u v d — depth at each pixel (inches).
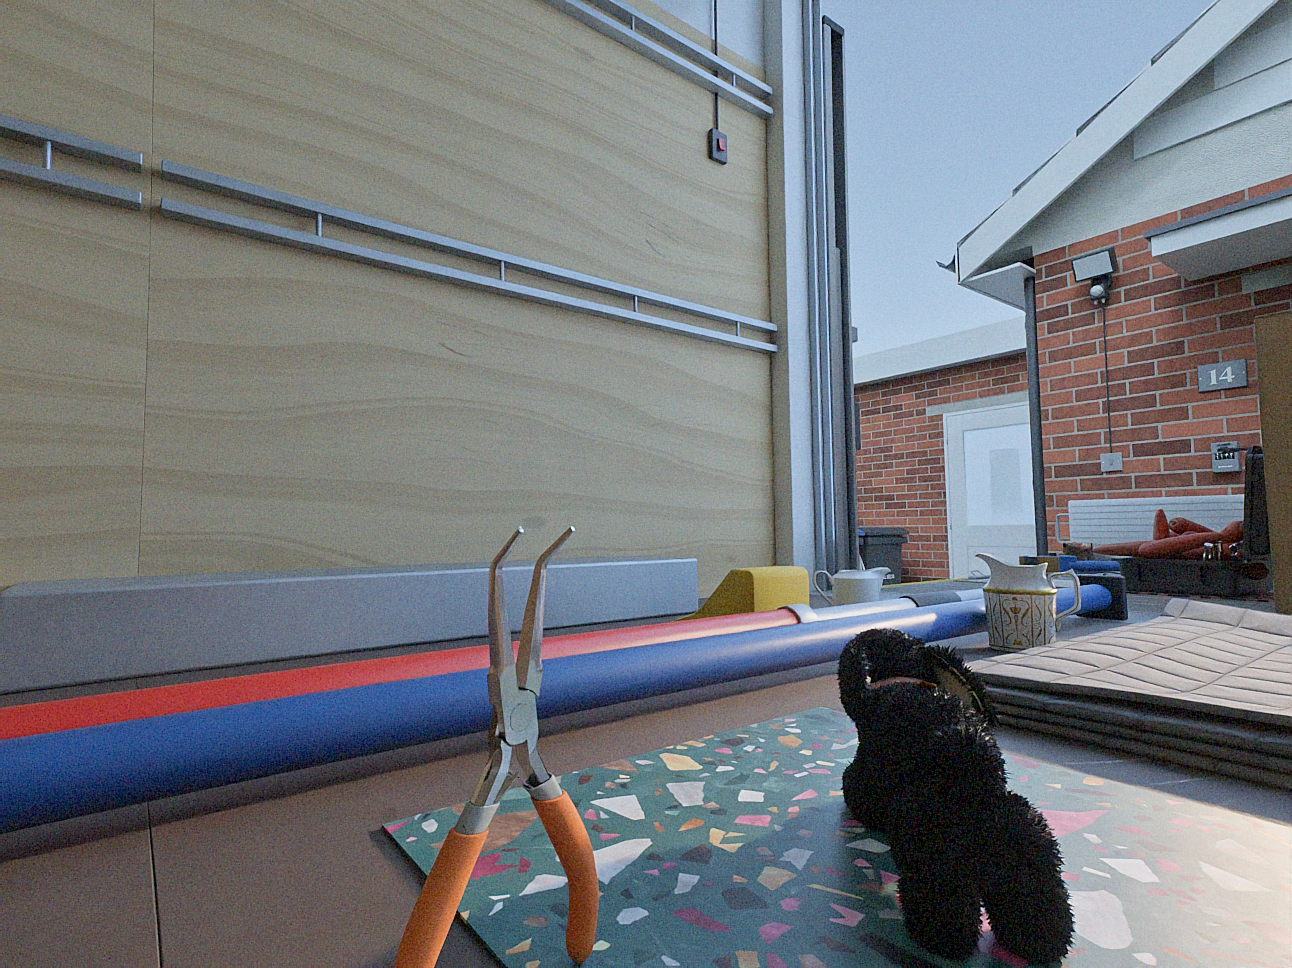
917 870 9.70
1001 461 215.33
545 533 49.53
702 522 59.12
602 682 19.95
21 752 12.69
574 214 52.86
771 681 26.36
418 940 7.18
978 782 9.83
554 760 17.58
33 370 33.18
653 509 55.86
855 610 34.21
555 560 46.84
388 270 43.75
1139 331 126.86
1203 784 15.87
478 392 47.00
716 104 62.96
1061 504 136.04
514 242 49.47
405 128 45.06
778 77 66.63
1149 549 59.77
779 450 64.77
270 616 31.77
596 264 53.85
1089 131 127.75
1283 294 111.86
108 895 11.53
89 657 27.85
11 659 26.51
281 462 39.30
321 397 40.82
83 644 27.76
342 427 41.43
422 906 7.32
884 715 11.80
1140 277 127.10
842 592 43.98
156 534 35.61
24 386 32.95
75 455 33.89
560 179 52.27
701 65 62.49
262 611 31.59
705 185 61.89
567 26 53.58
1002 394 215.10
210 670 30.17
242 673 29.37
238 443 38.07
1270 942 9.82
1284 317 45.09
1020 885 9.36
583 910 9.13
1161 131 125.17
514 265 48.38
